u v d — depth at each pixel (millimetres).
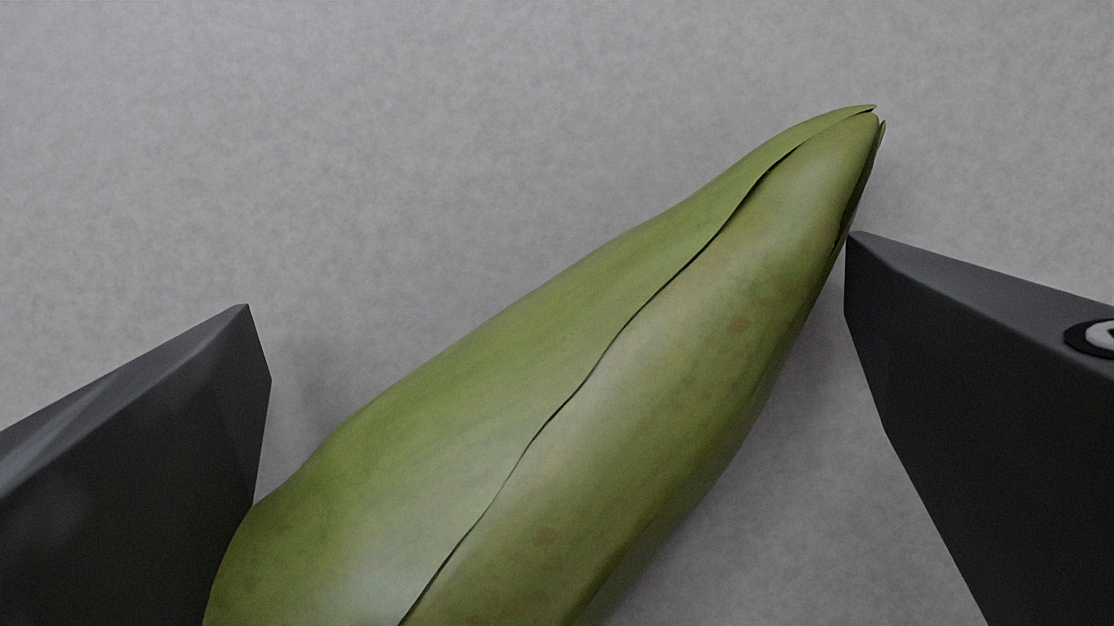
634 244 93
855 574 117
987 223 111
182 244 113
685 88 110
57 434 75
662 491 89
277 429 116
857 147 94
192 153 112
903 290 87
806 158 94
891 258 92
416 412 90
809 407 114
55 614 69
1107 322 69
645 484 88
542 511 85
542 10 109
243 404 100
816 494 116
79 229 113
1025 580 76
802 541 117
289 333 114
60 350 115
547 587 86
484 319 114
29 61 110
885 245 96
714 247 91
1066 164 110
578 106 110
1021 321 73
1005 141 110
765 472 116
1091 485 66
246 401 101
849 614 118
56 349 115
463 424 88
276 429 116
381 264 113
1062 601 72
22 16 110
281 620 86
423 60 110
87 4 110
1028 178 110
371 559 85
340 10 109
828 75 109
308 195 112
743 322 90
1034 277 112
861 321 101
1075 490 68
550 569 86
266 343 114
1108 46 108
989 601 83
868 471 115
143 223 113
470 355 92
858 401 114
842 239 93
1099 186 110
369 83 110
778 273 91
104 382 85
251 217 112
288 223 112
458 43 109
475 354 92
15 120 111
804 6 108
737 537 117
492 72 110
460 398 89
